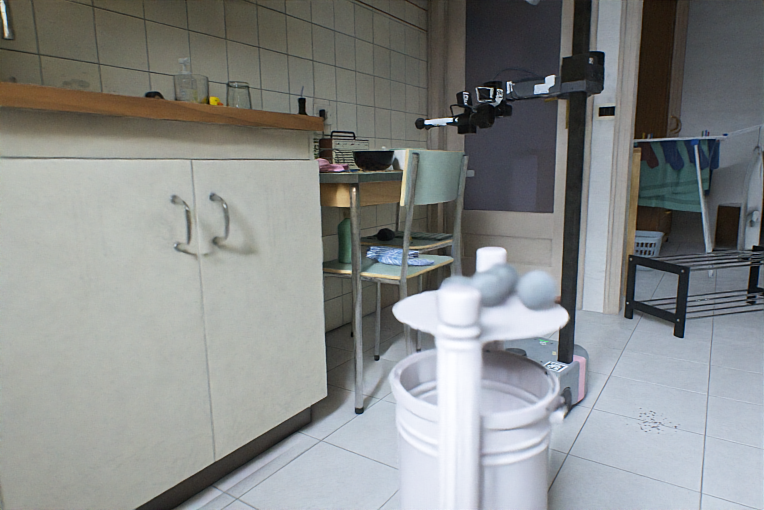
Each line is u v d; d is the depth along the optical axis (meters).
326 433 1.470
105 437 0.935
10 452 0.807
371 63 2.495
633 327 2.377
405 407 0.638
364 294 2.608
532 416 0.597
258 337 1.234
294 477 1.263
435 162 1.491
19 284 0.799
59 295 0.849
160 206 0.989
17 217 0.789
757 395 1.666
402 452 0.677
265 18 1.912
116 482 0.960
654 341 2.186
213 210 1.093
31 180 0.801
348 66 2.347
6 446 0.802
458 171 1.670
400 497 0.702
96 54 1.416
